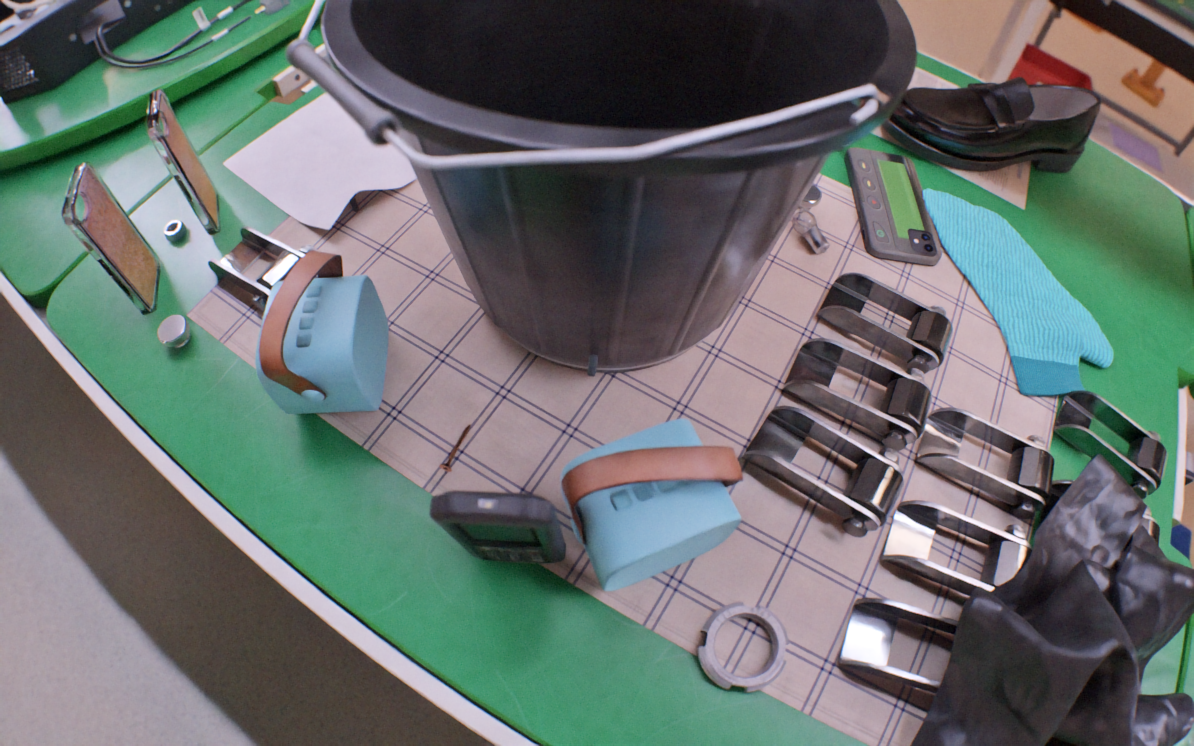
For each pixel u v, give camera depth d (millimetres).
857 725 359
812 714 364
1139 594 318
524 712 363
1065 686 271
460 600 398
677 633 391
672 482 357
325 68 256
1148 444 433
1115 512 391
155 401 461
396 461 445
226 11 697
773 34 418
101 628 1052
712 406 477
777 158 241
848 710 364
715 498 356
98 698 977
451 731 1023
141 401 460
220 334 496
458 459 448
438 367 486
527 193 285
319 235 554
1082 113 580
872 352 507
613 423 467
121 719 963
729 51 456
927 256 551
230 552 1165
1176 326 544
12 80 608
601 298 365
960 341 517
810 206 572
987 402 486
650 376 488
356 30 287
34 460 1229
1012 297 539
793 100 423
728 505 357
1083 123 593
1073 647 275
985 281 550
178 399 463
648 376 488
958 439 462
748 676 370
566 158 225
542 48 478
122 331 495
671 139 235
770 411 470
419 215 568
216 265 503
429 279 530
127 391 464
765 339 509
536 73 494
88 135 614
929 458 442
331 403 429
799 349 506
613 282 347
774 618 385
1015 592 367
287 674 1052
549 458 451
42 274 529
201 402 463
